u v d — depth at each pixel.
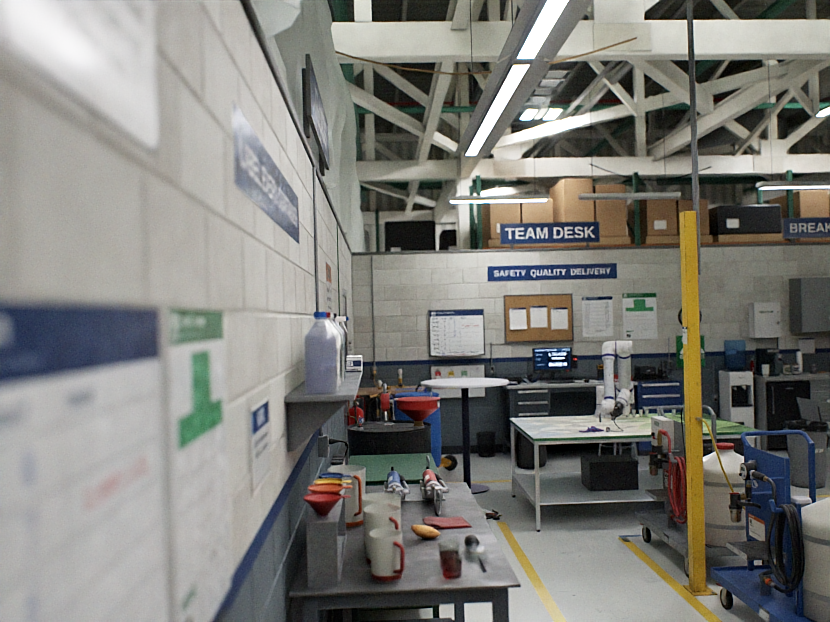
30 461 0.702
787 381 9.835
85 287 0.886
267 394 2.293
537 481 6.399
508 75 4.482
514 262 10.178
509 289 10.178
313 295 4.014
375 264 10.097
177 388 1.222
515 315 10.149
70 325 0.803
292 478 2.864
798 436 7.667
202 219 1.494
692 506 4.903
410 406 5.320
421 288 10.122
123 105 1.031
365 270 10.095
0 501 0.645
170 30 1.289
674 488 5.423
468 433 7.999
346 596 2.564
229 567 1.590
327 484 2.873
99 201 0.938
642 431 6.593
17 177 0.724
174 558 1.179
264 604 2.151
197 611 1.309
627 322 10.238
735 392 10.030
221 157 1.695
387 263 10.104
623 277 10.242
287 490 2.705
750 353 10.313
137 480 1.009
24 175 0.738
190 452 1.293
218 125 1.691
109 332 0.919
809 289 10.024
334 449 5.431
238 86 1.942
